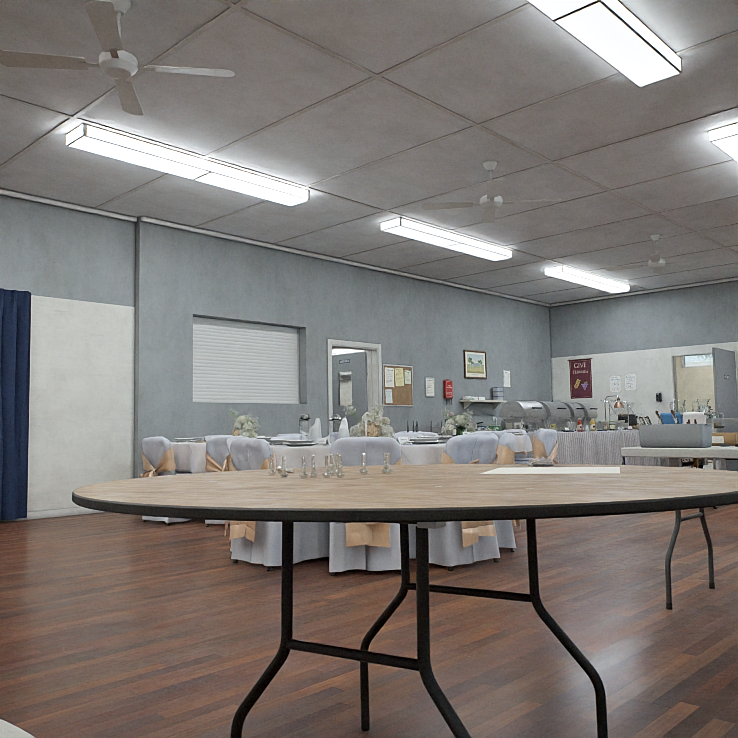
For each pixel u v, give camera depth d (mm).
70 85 5151
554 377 14708
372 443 4283
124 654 2824
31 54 3995
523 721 2120
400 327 11466
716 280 12583
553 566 4426
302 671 2590
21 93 5259
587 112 5746
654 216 8676
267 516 1021
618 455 11604
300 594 3795
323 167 6856
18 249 7407
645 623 3133
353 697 2332
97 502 1238
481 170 7011
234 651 2838
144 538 5880
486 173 7096
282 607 1542
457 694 2342
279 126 5910
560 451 10304
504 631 3049
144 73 4997
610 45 4540
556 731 2047
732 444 3500
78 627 3228
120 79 4268
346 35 4558
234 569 4507
